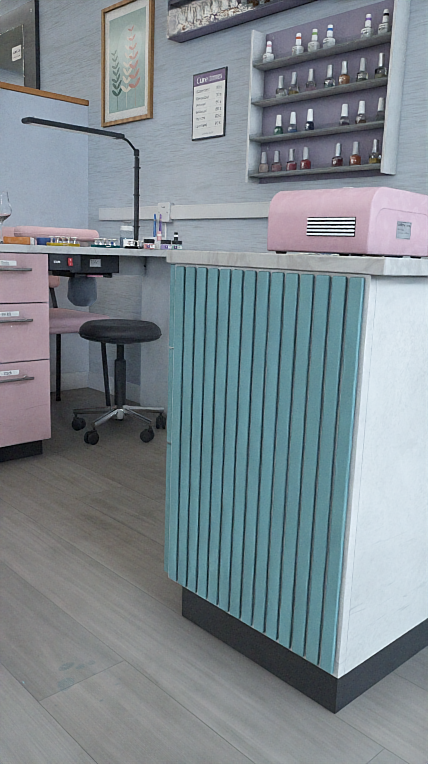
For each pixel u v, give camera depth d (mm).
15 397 2264
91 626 1345
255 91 2478
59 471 2264
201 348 1243
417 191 2099
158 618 1383
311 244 1077
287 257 1068
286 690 1169
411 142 2096
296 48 2311
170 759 1001
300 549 1115
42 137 3232
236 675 1206
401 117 2111
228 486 1230
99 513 1919
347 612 1080
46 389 2341
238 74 2599
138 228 3030
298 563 1122
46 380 2335
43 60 3634
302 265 1048
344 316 1003
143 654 1258
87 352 3619
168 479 1379
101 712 1097
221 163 2722
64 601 1436
